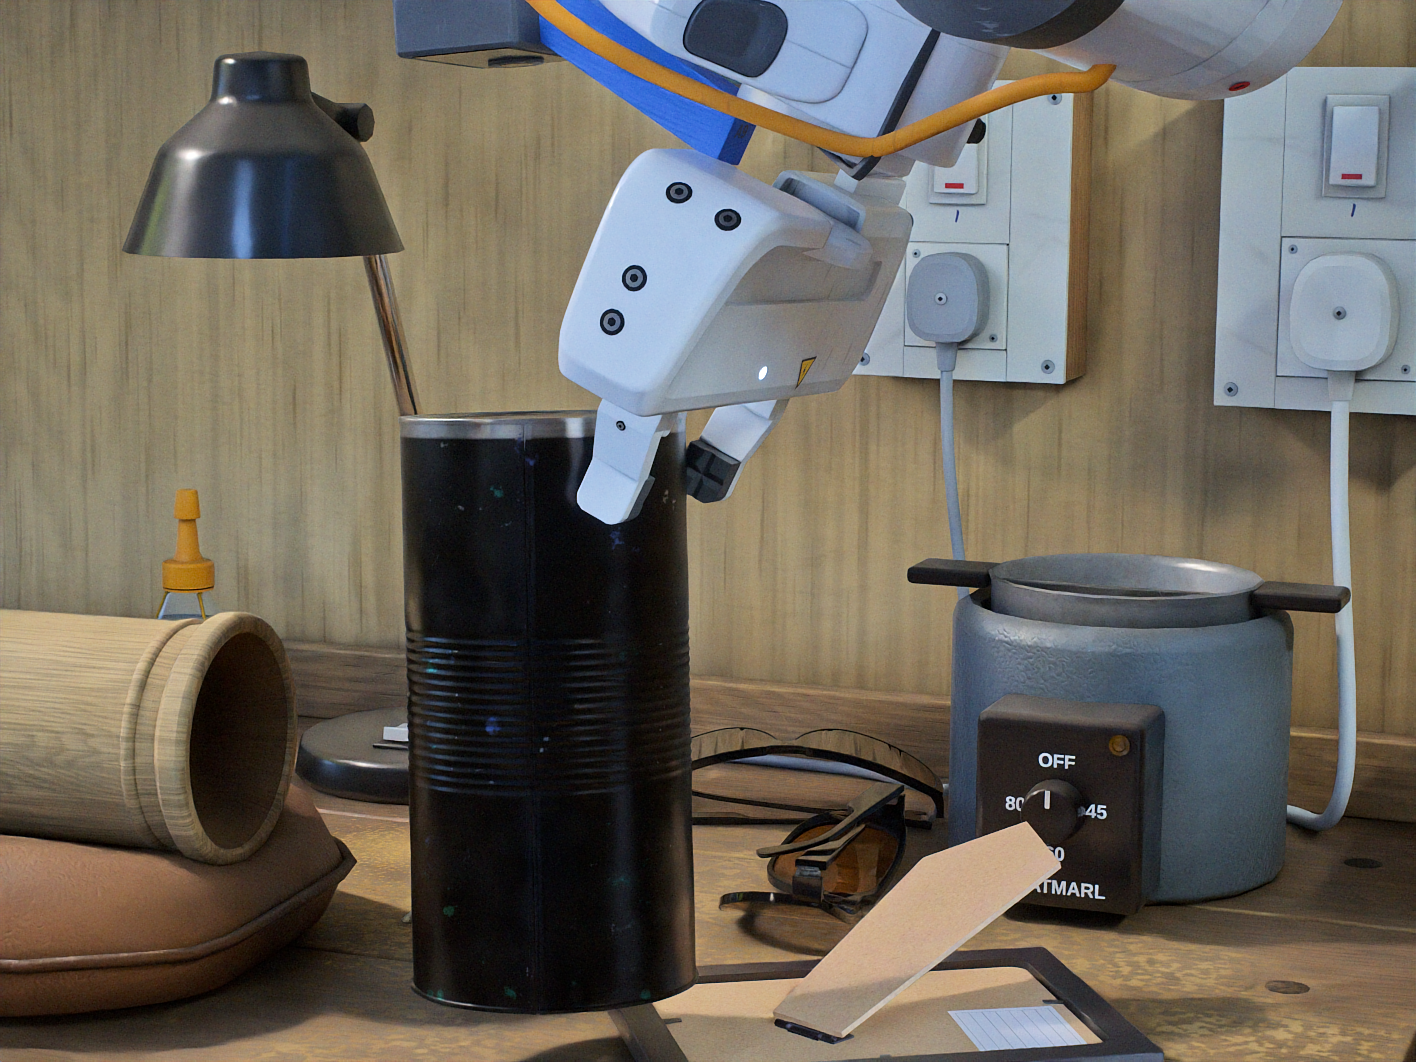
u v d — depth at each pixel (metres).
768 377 0.964
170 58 1.591
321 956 1.150
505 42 0.952
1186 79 0.862
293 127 1.230
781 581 1.501
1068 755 1.186
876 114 0.904
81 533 1.654
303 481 1.597
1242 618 1.247
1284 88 1.328
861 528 1.481
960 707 1.273
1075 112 1.374
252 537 1.613
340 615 1.600
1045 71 1.414
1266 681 1.239
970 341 1.397
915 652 1.479
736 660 1.516
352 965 1.139
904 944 1.056
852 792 1.431
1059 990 1.075
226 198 1.212
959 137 0.928
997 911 1.060
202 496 1.622
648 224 0.871
